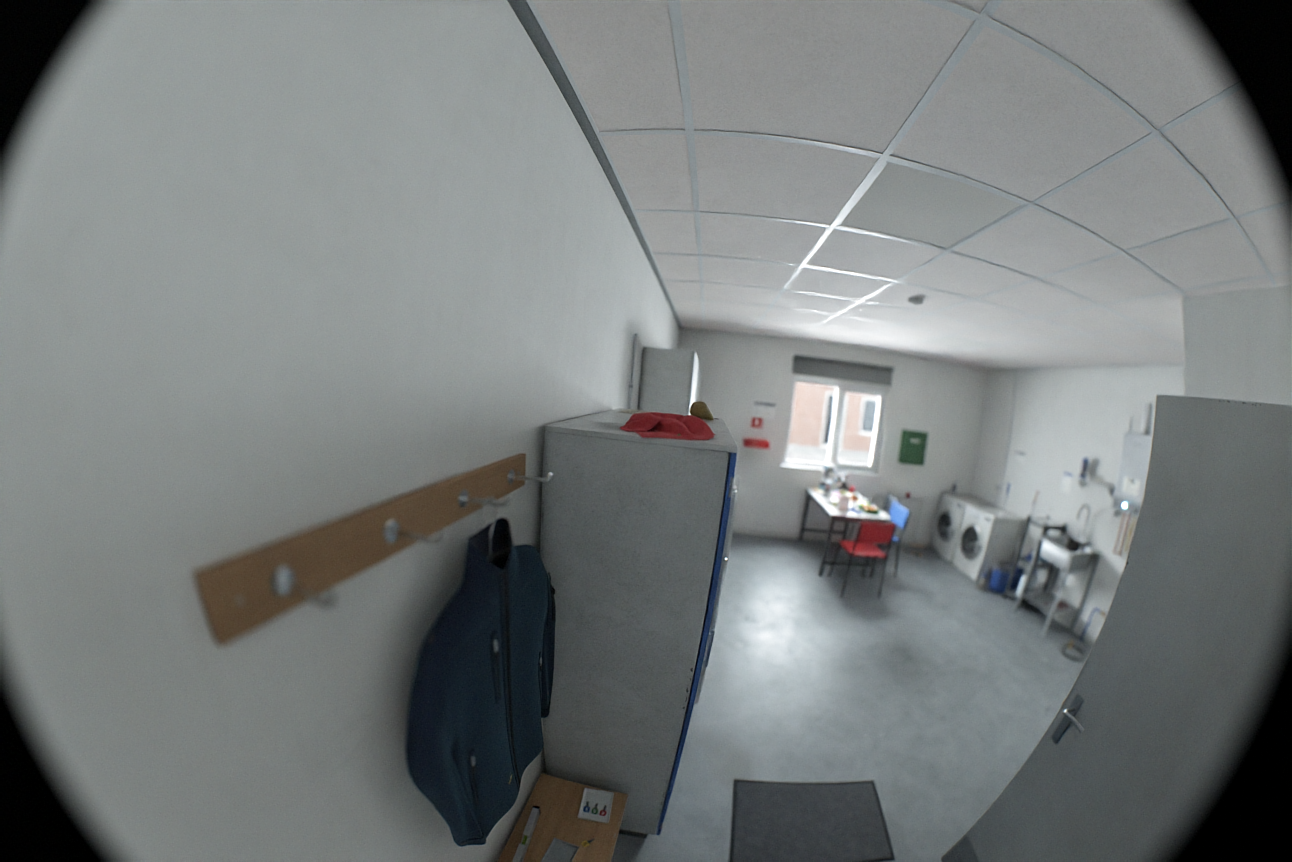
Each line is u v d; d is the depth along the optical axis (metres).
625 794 1.066
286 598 0.300
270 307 0.284
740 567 4.173
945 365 4.553
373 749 0.406
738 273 2.410
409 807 0.449
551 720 1.128
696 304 3.550
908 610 3.116
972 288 1.711
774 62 0.631
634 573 1.020
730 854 1.045
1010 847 0.447
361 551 0.426
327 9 0.194
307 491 0.356
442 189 0.514
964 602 3.114
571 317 1.181
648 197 1.467
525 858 0.738
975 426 4.527
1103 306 1.170
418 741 0.415
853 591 3.588
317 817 0.253
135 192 0.104
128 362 0.138
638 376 2.464
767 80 0.699
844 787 1.341
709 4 0.491
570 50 0.654
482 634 0.593
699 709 2.047
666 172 1.246
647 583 1.016
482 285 0.685
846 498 3.969
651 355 2.482
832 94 0.691
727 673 2.404
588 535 1.032
